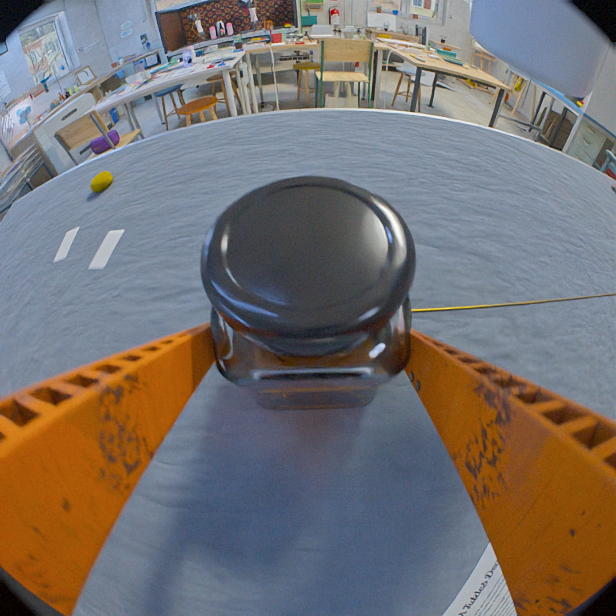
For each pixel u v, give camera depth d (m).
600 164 1.401
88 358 0.169
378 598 0.093
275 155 0.271
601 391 0.133
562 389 0.141
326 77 1.639
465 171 0.256
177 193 0.251
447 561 0.100
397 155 0.266
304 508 0.125
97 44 1.975
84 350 0.172
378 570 0.103
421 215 0.219
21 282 0.217
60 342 0.176
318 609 0.092
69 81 1.861
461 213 0.221
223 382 0.160
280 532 0.118
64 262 0.221
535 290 0.180
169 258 0.208
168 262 0.206
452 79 3.276
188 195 0.247
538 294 0.179
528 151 0.302
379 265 0.073
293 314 0.066
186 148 0.300
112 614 0.069
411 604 0.088
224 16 2.109
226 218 0.084
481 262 0.194
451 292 0.182
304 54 1.645
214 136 0.309
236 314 0.068
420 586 0.094
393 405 0.149
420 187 0.238
